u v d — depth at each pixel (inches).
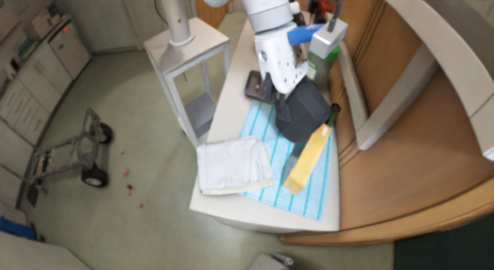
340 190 17.83
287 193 17.82
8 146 29.01
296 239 29.91
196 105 47.09
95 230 39.19
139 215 43.72
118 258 36.47
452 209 4.10
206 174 18.15
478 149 3.11
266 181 17.94
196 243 41.51
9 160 29.46
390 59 10.64
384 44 11.29
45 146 51.74
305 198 17.55
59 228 36.11
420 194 6.74
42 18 35.99
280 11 9.02
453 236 18.05
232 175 18.12
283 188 18.07
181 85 68.18
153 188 48.05
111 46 80.35
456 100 4.57
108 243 38.08
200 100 47.96
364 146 13.49
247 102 23.48
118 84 69.79
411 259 29.45
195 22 32.12
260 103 23.38
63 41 55.40
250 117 22.26
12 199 28.91
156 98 64.90
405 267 30.46
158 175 50.11
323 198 17.52
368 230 11.00
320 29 7.78
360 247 40.20
